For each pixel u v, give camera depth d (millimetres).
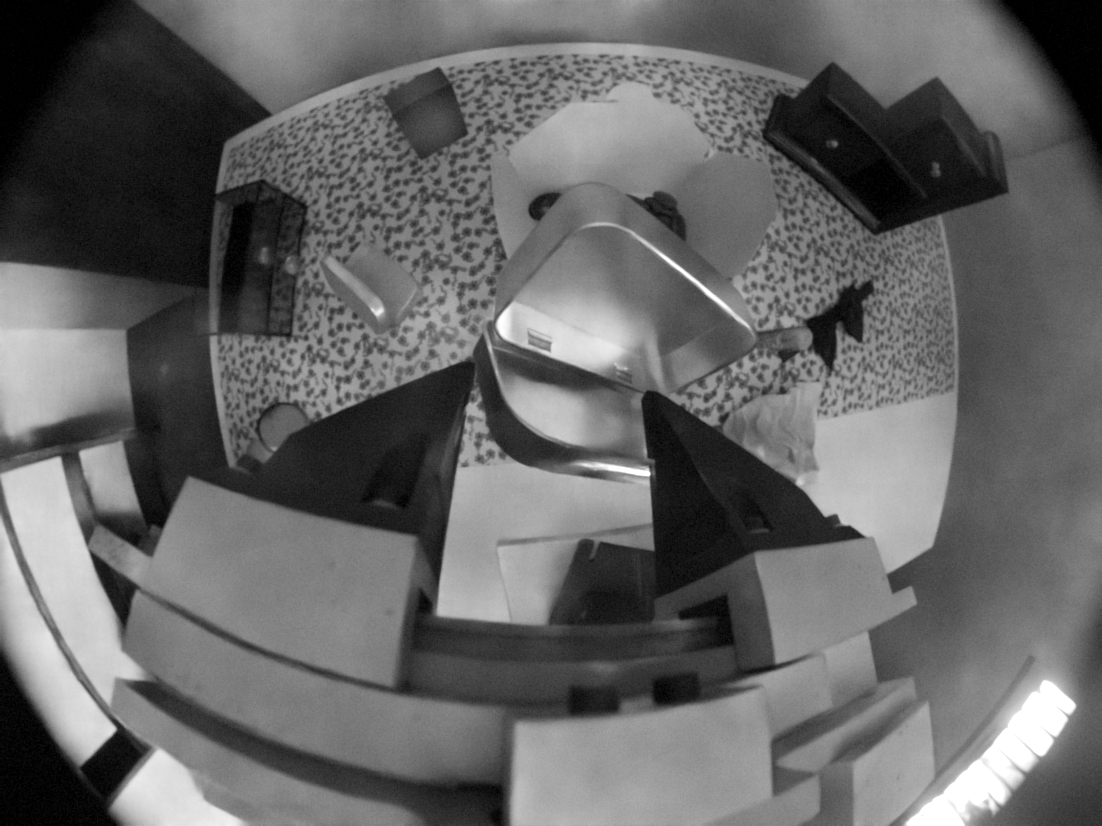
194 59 163
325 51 286
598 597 360
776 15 252
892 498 402
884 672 820
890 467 395
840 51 275
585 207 80
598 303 133
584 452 86
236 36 179
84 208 222
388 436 62
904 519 410
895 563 422
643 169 296
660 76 320
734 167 240
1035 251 290
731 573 54
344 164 327
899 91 299
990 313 508
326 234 339
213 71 205
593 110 217
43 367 471
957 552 629
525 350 134
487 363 100
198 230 555
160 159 277
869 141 231
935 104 133
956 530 652
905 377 376
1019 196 283
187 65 157
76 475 564
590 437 114
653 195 328
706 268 105
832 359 365
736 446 86
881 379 375
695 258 102
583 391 141
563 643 50
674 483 82
